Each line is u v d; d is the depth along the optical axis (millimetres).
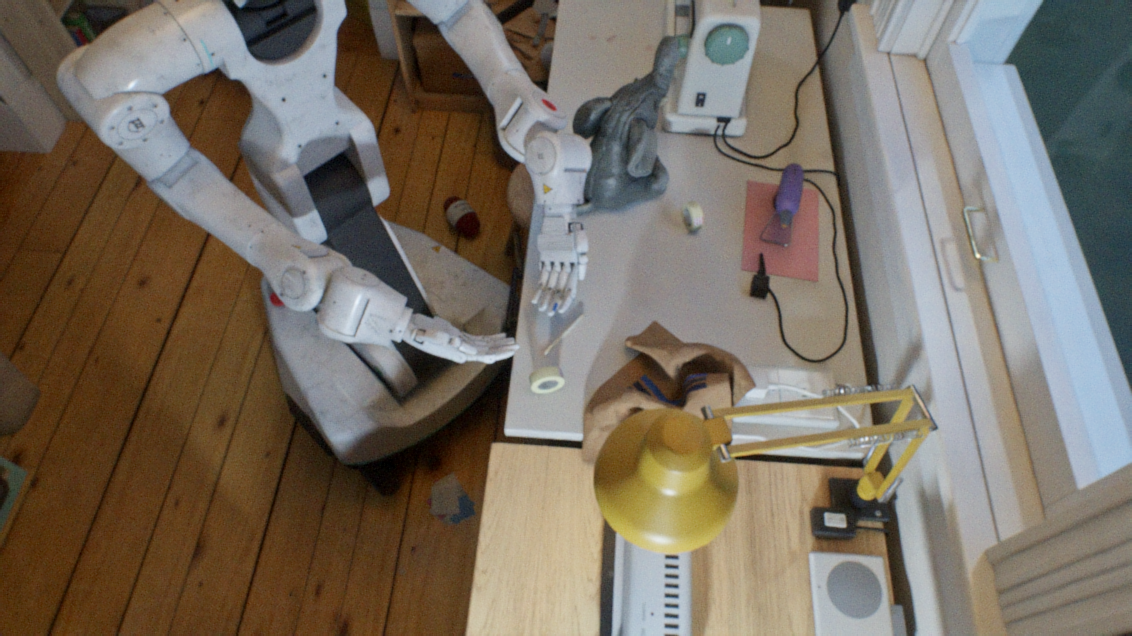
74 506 1855
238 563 1791
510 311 1377
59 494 1871
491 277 1784
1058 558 716
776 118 1541
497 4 2255
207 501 1869
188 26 912
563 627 1034
